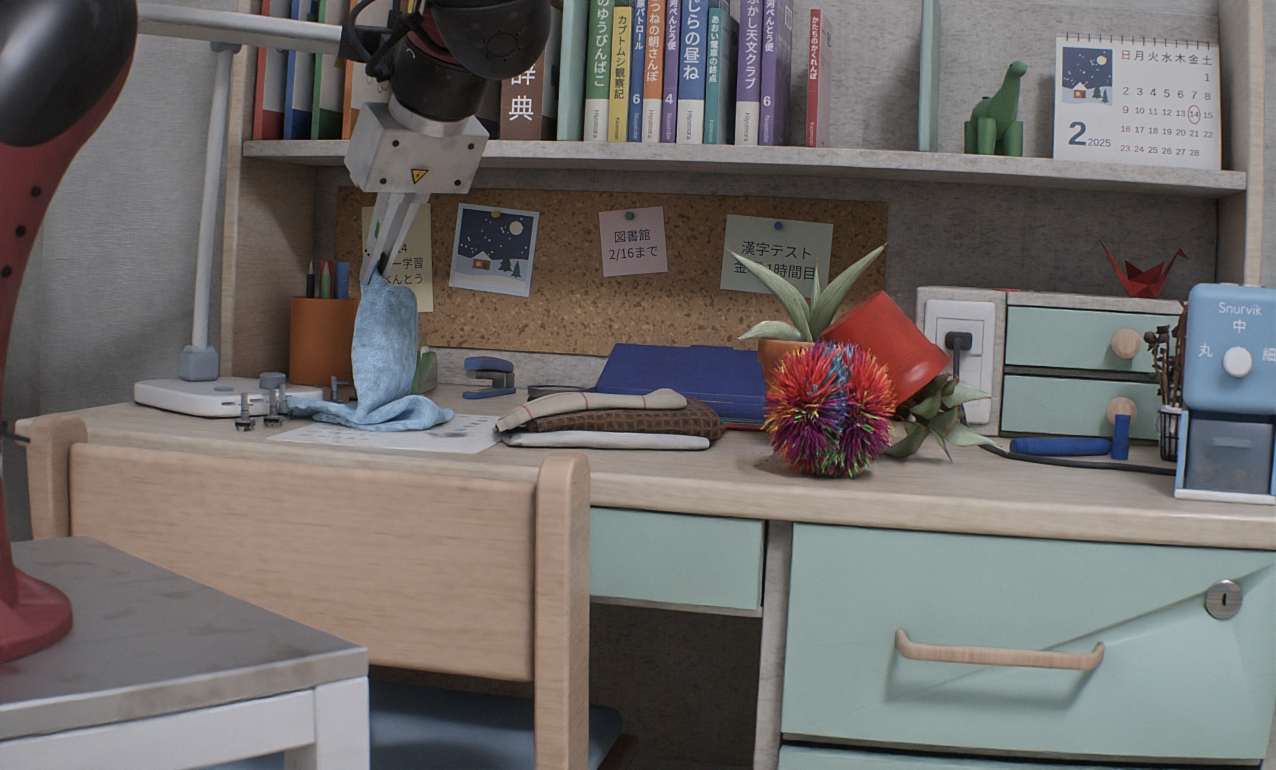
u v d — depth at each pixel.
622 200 1.676
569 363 1.707
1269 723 1.001
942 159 1.409
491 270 1.715
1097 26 1.548
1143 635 1.020
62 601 0.727
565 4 1.496
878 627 1.063
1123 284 1.471
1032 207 1.579
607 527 1.102
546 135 1.546
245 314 1.611
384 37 1.286
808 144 1.478
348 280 1.676
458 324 1.730
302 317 1.641
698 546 1.088
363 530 0.989
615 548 1.102
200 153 1.821
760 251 1.644
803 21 1.620
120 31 0.696
